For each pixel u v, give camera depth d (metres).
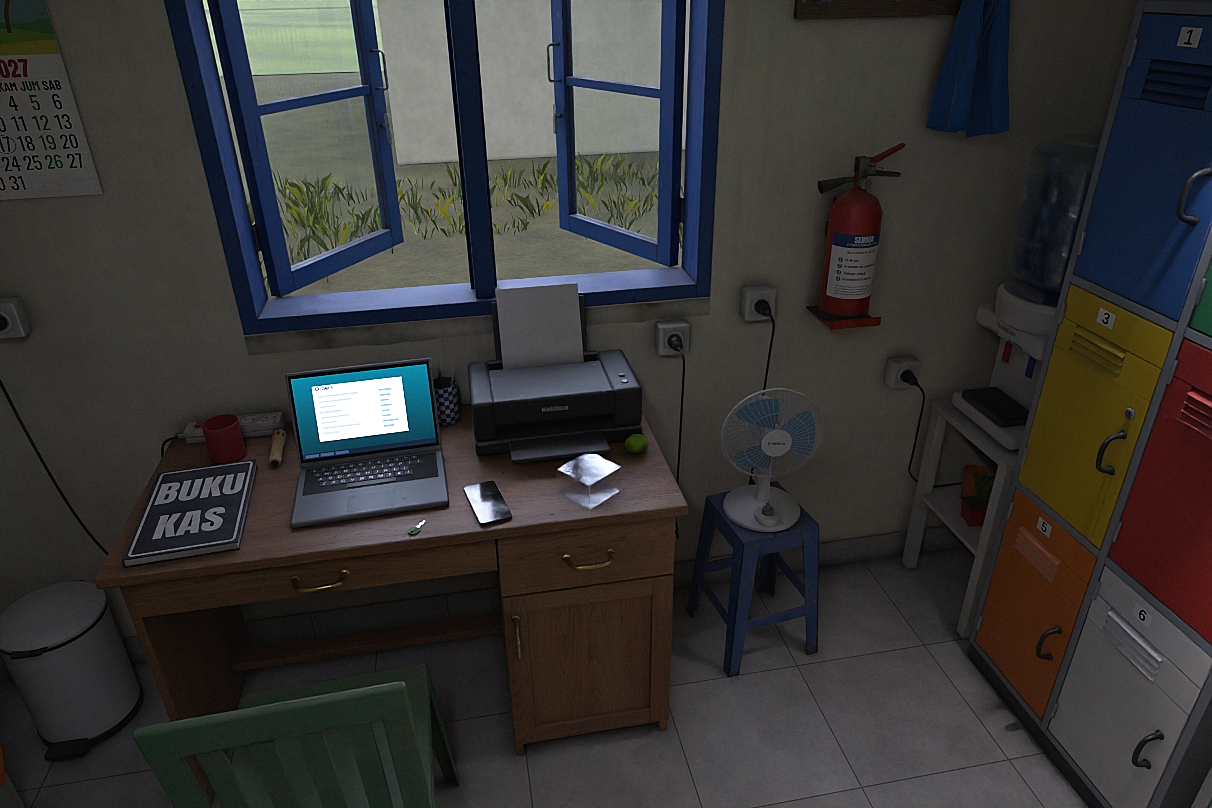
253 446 2.002
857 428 2.478
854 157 2.078
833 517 2.627
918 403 2.478
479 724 2.158
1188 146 1.477
